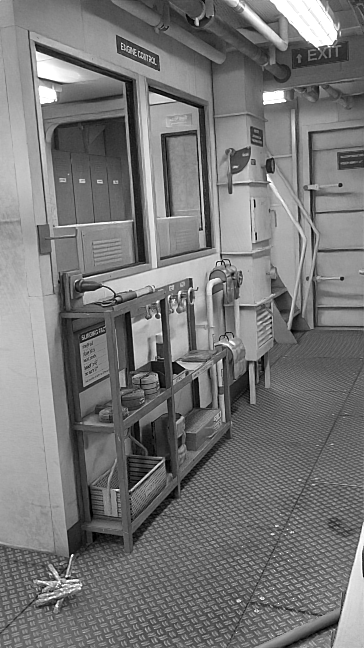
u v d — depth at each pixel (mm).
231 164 3917
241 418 3921
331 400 4163
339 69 4068
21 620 2072
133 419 2453
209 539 2505
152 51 3096
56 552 2456
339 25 3201
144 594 2170
